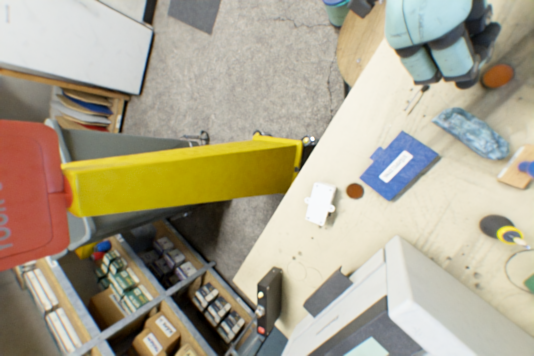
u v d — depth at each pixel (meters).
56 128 0.802
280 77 1.240
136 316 1.173
